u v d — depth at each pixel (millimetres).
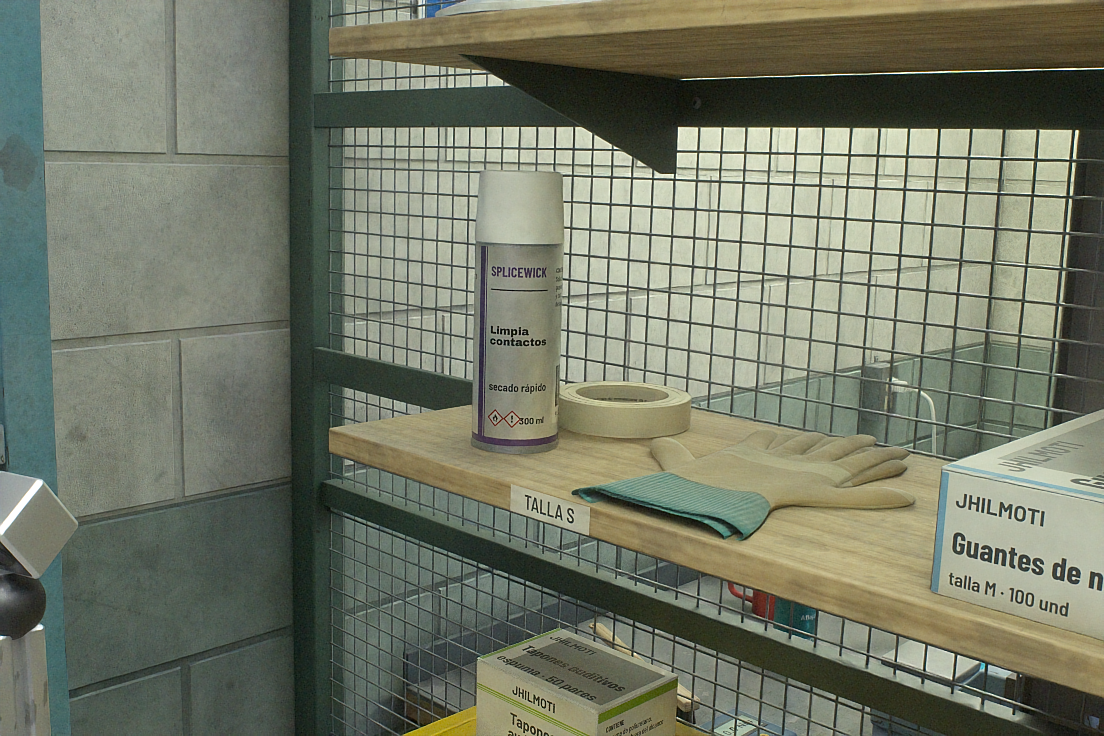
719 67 871
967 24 573
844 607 605
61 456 1275
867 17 565
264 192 1412
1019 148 2845
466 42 761
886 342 2563
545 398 848
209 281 1376
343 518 1464
